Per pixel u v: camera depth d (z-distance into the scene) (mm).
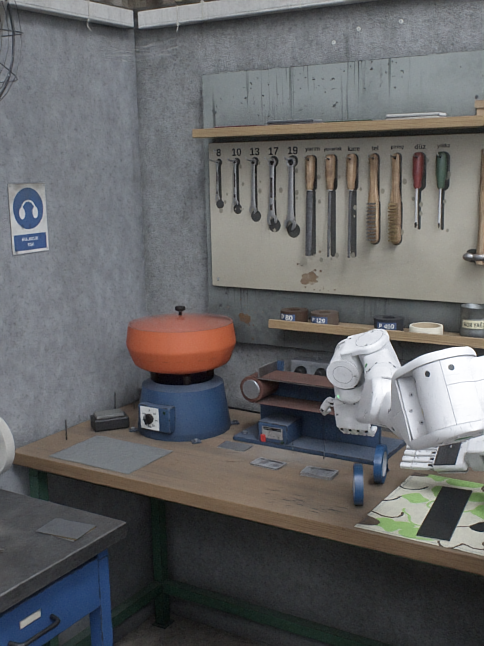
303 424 2535
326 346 2642
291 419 2505
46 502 2193
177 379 2809
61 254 2655
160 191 2926
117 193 2862
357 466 2041
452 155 2314
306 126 2416
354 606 2796
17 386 2539
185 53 2776
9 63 2413
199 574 3132
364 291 2523
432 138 2335
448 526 1904
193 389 2563
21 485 2587
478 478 2212
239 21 2650
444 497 2067
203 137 2609
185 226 2895
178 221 2907
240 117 2665
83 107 2687
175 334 2478
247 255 2720
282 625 2857
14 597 1758
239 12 2602
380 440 2412
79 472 2366
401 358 2515
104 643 2091
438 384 1301
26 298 2542
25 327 2548
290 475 2262
